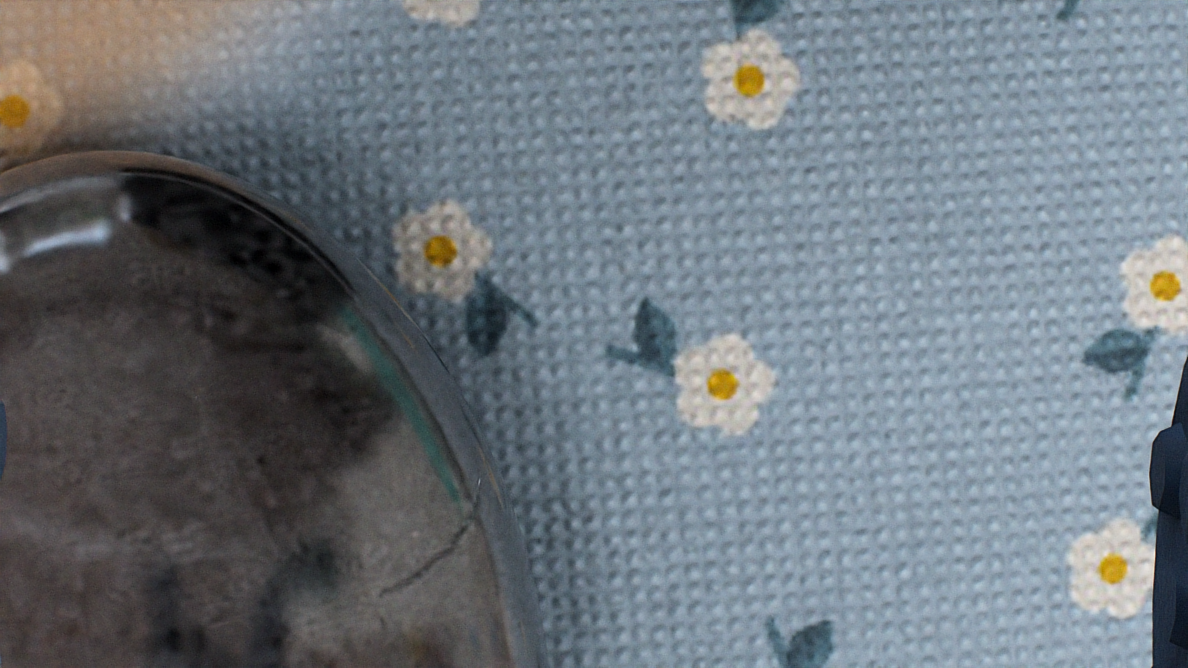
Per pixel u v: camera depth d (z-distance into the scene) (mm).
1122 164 245
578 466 243
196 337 216
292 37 242
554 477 243
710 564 243
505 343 243
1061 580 244
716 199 243
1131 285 245
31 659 211
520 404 243
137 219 219
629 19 243
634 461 243
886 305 244
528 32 243
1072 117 244
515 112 243
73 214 219
